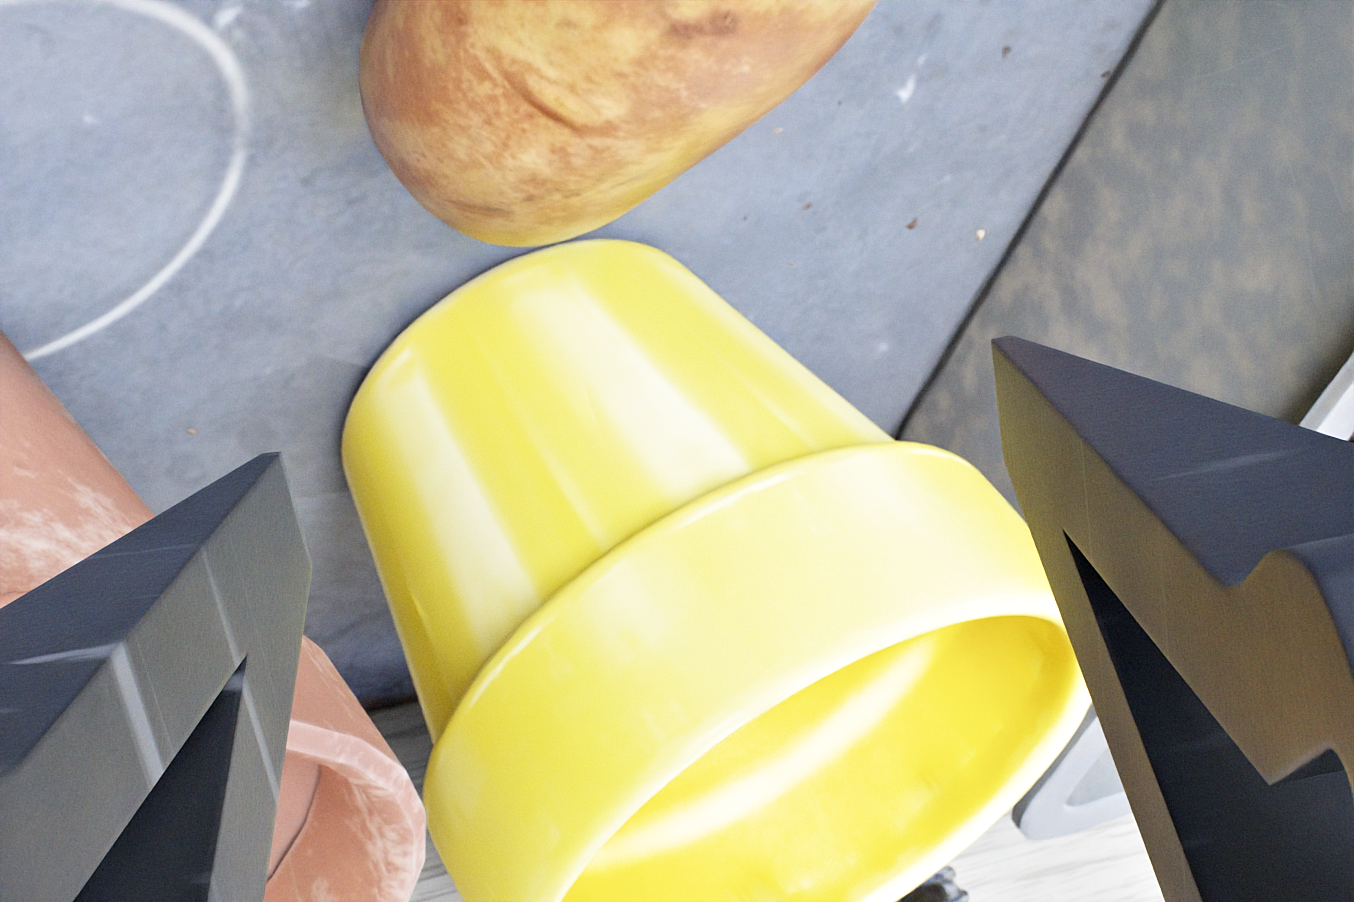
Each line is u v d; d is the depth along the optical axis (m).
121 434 0.380
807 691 0.423
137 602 0.155
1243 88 0.413
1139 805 0.160
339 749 0.275
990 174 0.450
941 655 0.412
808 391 0.377
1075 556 0.166
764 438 0.360
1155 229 0.433
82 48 0.316
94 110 0.325
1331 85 0.396
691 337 0.379
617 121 0.287
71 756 0.139
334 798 0.314
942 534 0.347
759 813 0.422
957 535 0.349
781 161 0.414
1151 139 0.433
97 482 0.299
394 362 0.389
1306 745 0.118
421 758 0.478
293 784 0.318
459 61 0.292
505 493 0.364
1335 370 0.398
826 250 0.442
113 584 0.159
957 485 0.360
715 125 0.290
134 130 0.332
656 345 0.375
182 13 0.320
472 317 0.384
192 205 0.349
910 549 0.342
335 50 0.340
